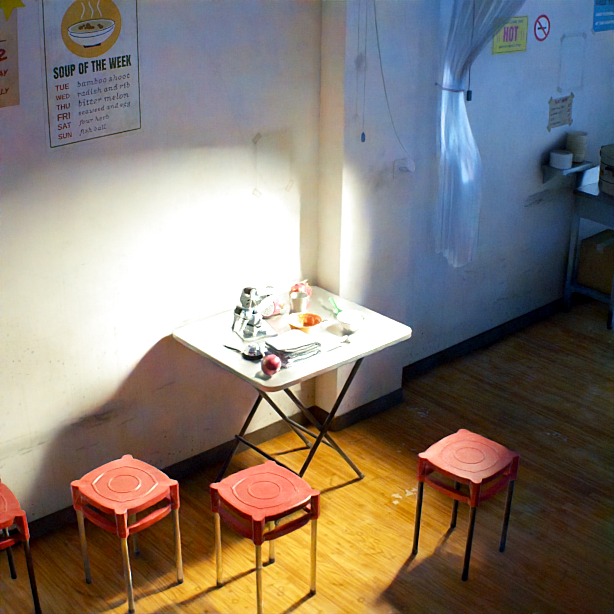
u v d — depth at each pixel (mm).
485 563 3935
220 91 3966
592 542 4050
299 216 4476
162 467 4387
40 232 3613
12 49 3293
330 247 4548
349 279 4600
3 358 3666
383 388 5019
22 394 3772
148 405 4224
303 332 4074
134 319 4035
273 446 4740
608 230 6194
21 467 3868
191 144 3954
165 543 4025
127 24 3574
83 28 3456
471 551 4009
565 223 5978
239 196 4207
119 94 3652
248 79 4040
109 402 4077
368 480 4488
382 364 4954
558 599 3717
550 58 5378
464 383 5342
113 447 4163
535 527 4157
